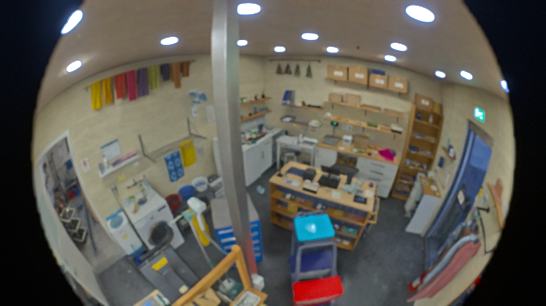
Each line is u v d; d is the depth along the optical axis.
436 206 1.909
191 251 2.239
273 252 2.352
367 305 1.344
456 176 1.511
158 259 0.762
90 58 0.559
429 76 2.239
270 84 4.276
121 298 0.968
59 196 1.424
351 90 3.358
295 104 4.018
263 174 4.288
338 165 3.215
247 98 3.934
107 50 0.661
